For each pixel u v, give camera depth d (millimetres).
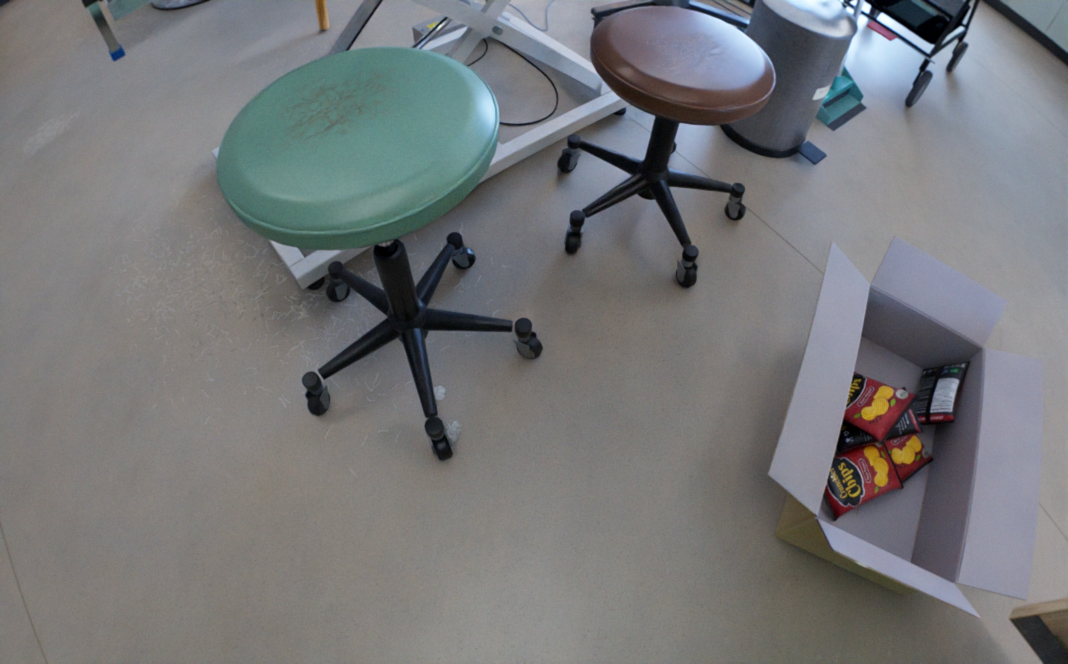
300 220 518
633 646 842
